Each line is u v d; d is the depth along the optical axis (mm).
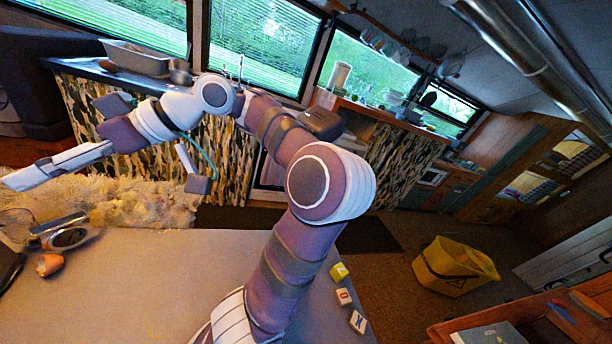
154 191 513
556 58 1532
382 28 1504
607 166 2931
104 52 1207
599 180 2979
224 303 182
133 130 170
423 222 2663
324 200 105
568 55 1408
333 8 1320
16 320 294
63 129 999
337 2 1265
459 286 1529
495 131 2553
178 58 1378
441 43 1656
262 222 1599
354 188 104
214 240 527
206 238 523
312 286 512
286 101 1839
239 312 175
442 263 1484
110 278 378
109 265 395
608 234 1801
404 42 1611
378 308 1307
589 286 680
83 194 432
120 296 360
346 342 427
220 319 175
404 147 1847
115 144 168
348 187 102
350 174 102
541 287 2128
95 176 455
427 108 2320
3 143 934
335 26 1557
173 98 174
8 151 988
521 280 2265
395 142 1929
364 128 1829
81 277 364
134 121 172
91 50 1106
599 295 660
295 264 128
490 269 1443
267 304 144
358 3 1397
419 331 1269
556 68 1674
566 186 3209
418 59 1859
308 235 123
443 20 1456
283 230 139
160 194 528
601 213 2924
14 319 295
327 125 322
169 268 429
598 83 1639
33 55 812
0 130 868
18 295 317
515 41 1440
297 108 1914
